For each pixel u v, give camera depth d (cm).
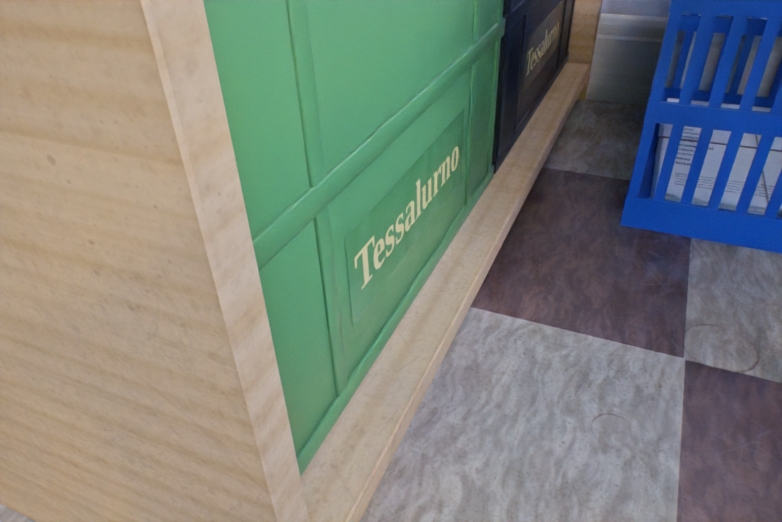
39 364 23.4
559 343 48.4
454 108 43.4
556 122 71.2
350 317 33.8
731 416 41.8
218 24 18.8
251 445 20.1
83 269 18.1
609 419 42.0
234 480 22.1
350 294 33.0
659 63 52.9
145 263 16.6
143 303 17.8
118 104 13.6
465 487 37.9
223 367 18.0
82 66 13.4
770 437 40.3
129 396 21.7
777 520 35.4
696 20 80.1
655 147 74.3
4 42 14.0
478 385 45.0
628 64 88.2
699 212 58.8
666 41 51.8
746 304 51.7
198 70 13.4
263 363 18.9
